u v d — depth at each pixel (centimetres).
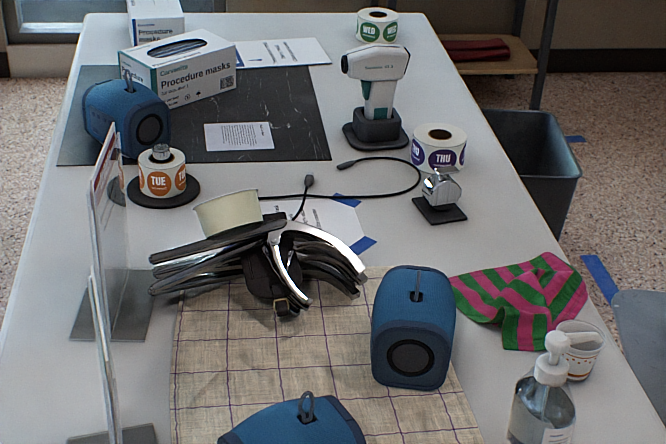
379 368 106.8
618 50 376.2
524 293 121.9
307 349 113.2
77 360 109.9
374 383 108.8
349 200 143.1
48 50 347.6
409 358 105.5
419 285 104.7
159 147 139.0
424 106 172.6
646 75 380.2
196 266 114.1
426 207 141.4
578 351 106.9
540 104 352.1
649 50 378.0
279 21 205.9
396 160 154.7
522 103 352.2
